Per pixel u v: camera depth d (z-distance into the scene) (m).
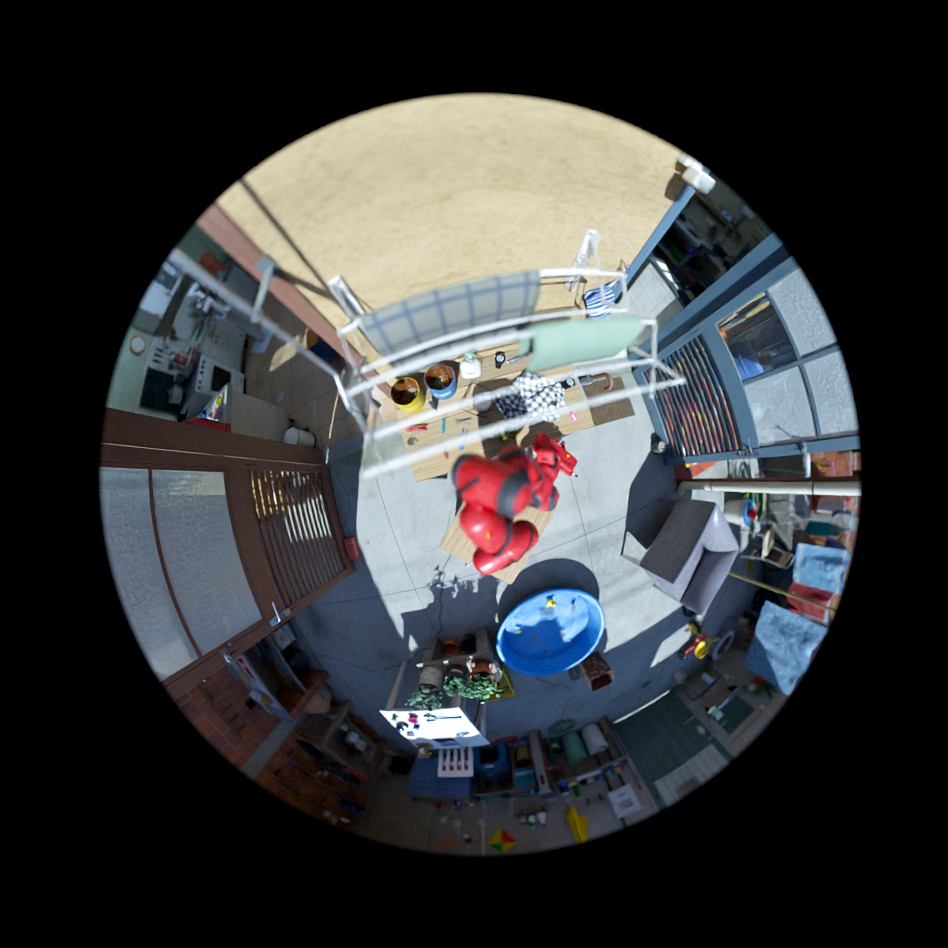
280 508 1.136
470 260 0.445
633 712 1.744
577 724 1.750
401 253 0.361
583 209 0.282
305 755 0.772
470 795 0.944
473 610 1.792
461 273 0.488
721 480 1.228
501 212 0.300
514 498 0.468
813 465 0.819
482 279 0.359
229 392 0.965
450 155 0.135
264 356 1.842
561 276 0.559
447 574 1.798
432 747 1.056
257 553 0.840
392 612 1.791
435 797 0.886
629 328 0.368
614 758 1.109
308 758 0.764
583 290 0.644
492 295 0.392
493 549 0.619
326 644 1.780
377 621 1.788
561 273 0.368
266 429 1.379
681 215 0.985
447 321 0.431
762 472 1.811
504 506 0.477
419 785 1.079
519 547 0.693
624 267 0.470
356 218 0.222
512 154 0.141
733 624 1.579
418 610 1.791
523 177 0.201
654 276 1.053
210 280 0.089
